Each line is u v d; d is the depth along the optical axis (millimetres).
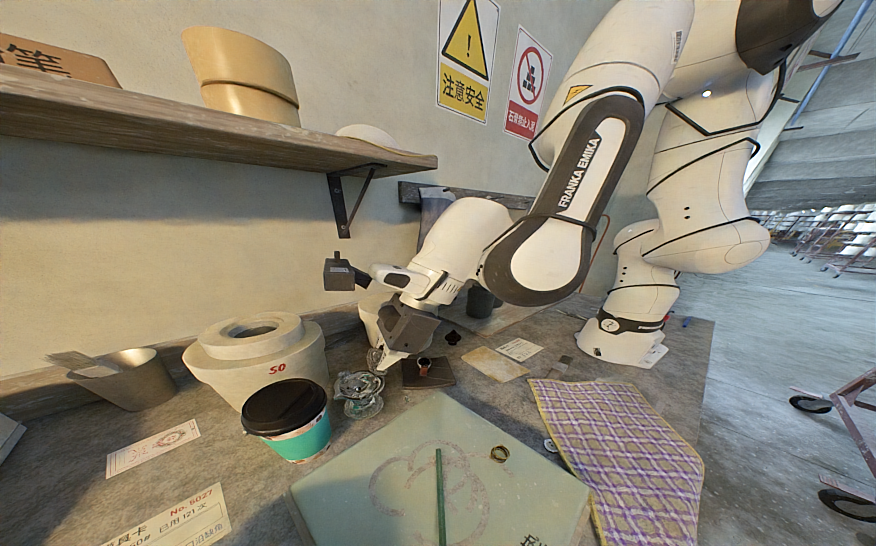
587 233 217
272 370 337
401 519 236
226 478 300
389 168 428
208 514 264
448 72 561
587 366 542
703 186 357
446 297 326
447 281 311
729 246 342
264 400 279
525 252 215
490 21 568
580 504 252
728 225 344
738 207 351
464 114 636
